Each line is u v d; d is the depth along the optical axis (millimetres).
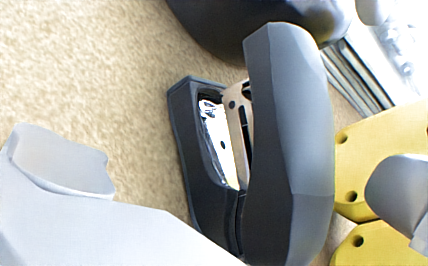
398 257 178
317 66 117
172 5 168
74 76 132
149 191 142
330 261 215
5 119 113
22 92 118
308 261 134
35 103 120
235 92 138
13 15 121
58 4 134
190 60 176
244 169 140
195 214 150
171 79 164
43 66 125
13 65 118
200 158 144
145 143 146
